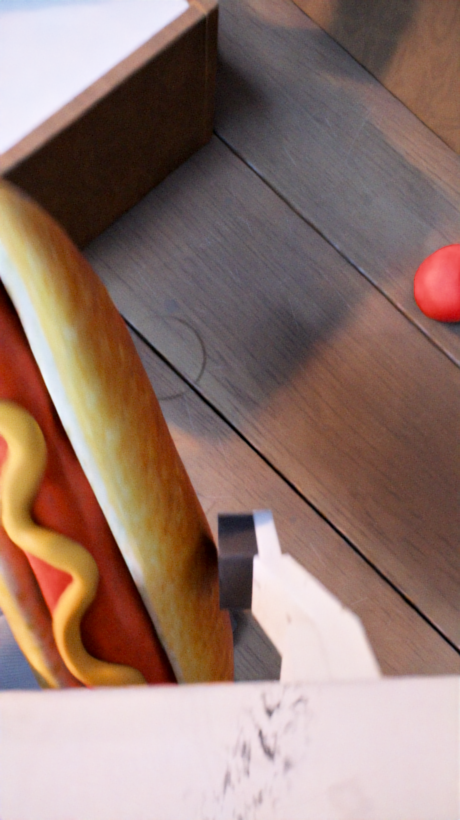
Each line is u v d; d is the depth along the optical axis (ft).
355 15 0.989
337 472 0.926
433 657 0.888
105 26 0.692
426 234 1.024
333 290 0.984
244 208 0.995
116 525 0.256
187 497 0.309
